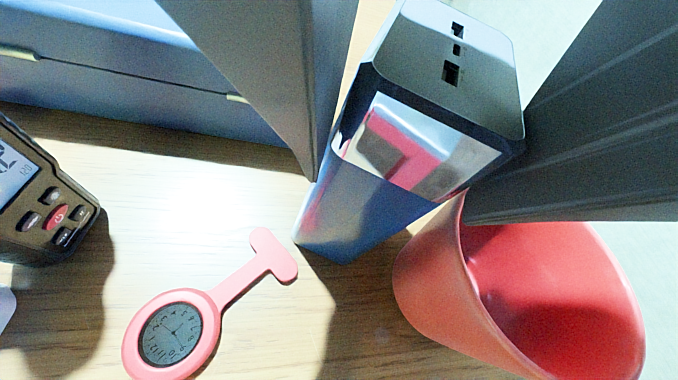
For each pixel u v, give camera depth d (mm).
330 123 76
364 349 167
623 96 51
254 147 226
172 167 196
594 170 52
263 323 160
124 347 129
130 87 172
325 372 155
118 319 142
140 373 126
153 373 127
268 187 209
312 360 157
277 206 203
